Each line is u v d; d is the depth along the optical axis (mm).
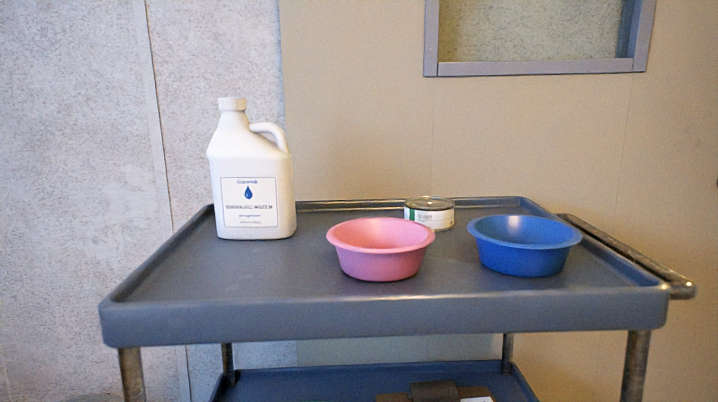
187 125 987
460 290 550
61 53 942
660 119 965
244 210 719
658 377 1114
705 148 985
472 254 661
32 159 989
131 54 948
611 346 1089
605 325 511
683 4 913
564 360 1093
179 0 928
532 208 847
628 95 950
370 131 943
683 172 995
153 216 1031
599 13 971
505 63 919
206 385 1138
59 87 957
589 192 997
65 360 1104
